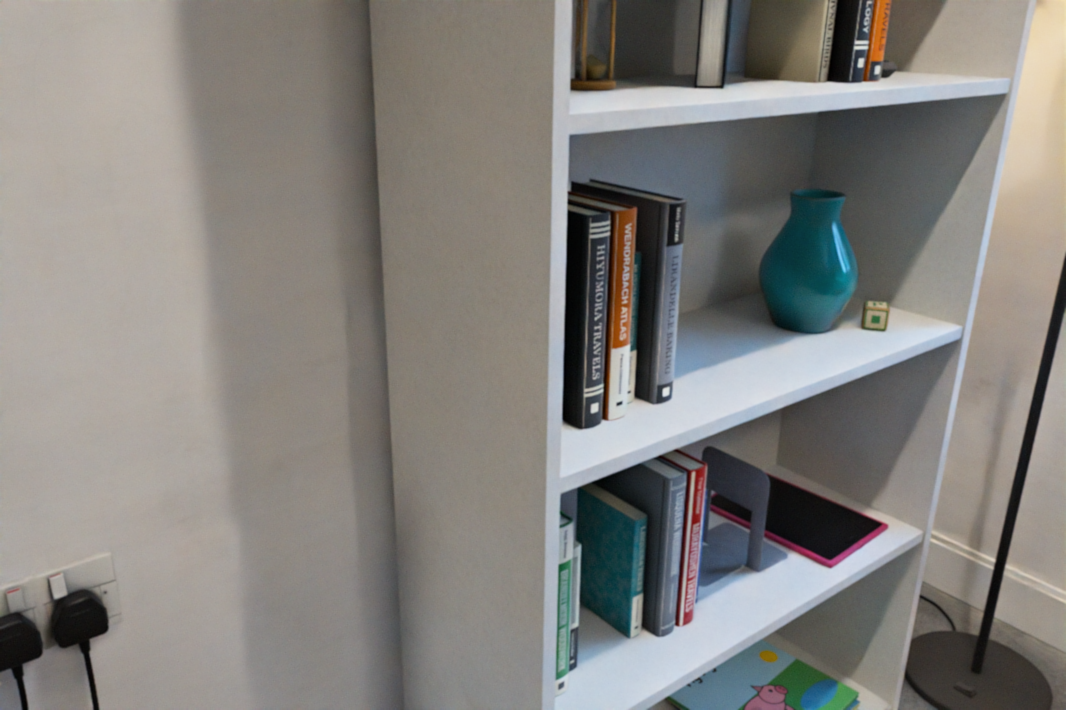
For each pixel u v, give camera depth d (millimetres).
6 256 816
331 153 978
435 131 891
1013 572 1888
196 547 1016
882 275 1411
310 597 1133
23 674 914
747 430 1574
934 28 1267
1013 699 1679
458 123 857
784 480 1585
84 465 913
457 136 863
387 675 1252
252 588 1076
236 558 1051
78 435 900
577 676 1128
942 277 1335
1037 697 1686
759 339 1266
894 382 1434
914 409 1417
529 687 980
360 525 1148
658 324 1018
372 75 982
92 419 904
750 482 1310
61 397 880
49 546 915
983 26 1216
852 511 1489
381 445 1132
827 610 1641
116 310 888
